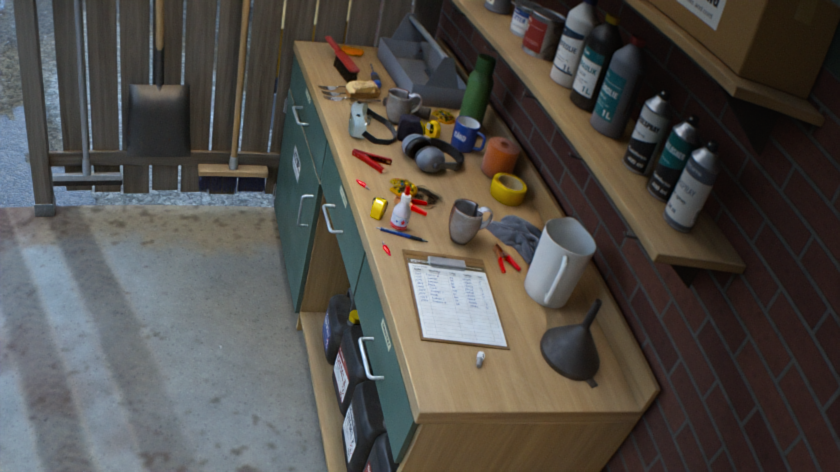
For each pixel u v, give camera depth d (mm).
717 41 864
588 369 1492
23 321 2858
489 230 1838
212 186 3233
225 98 2877
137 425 2545
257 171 3017
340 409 2435
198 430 2534
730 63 847
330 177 2163
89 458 2457
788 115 826
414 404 1478
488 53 2176
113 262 3080
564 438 1526
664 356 1396
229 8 2556
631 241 1503
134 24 2612
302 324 2728
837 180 813
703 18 882
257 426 2547
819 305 898
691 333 1292
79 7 2465
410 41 2465
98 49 2696
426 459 1579
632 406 1460
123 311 2895
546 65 1570
